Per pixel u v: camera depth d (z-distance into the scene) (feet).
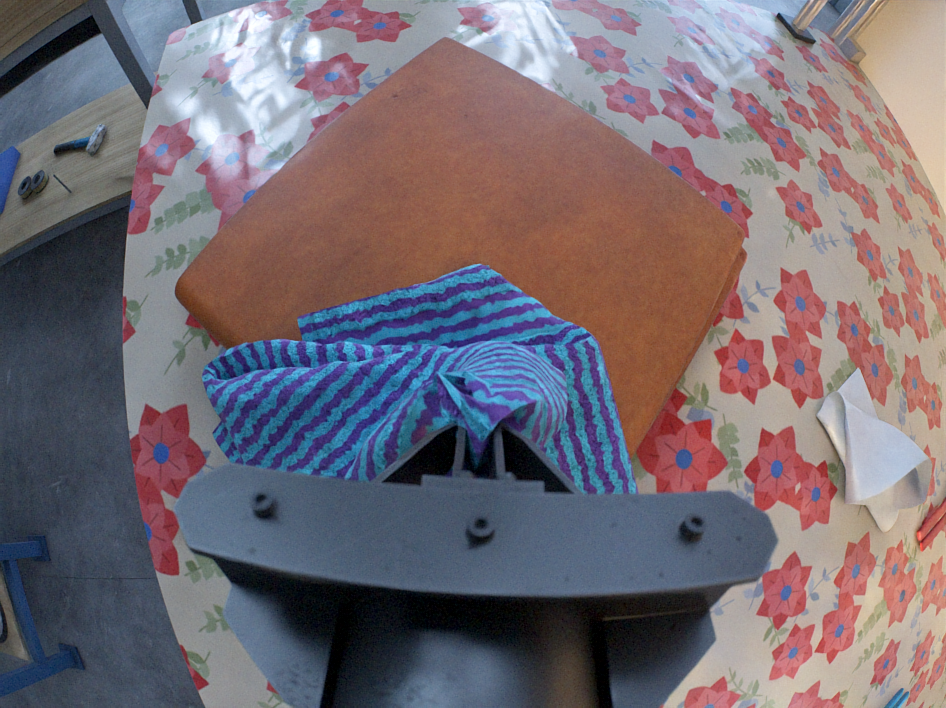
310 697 0.224
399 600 0.257
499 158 0.997
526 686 0.208
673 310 0.953
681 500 0.256
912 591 1.003
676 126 1.303
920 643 0.946
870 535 1.040
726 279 1.053
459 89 1.041
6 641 1.972
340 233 0.910
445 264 0.918
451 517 0.243
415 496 0.253
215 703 0.751
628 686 0.242
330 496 0.248
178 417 0.923
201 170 1.082
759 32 1.604
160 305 0.980
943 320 1.327
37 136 3.436
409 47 1.264
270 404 0.726
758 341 1.141
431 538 0.231
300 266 0.883
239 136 1.120
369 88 1.203
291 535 0.222
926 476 0.922
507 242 0.945
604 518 0.246
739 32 1.563
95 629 2.879
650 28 1.446
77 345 3.596
